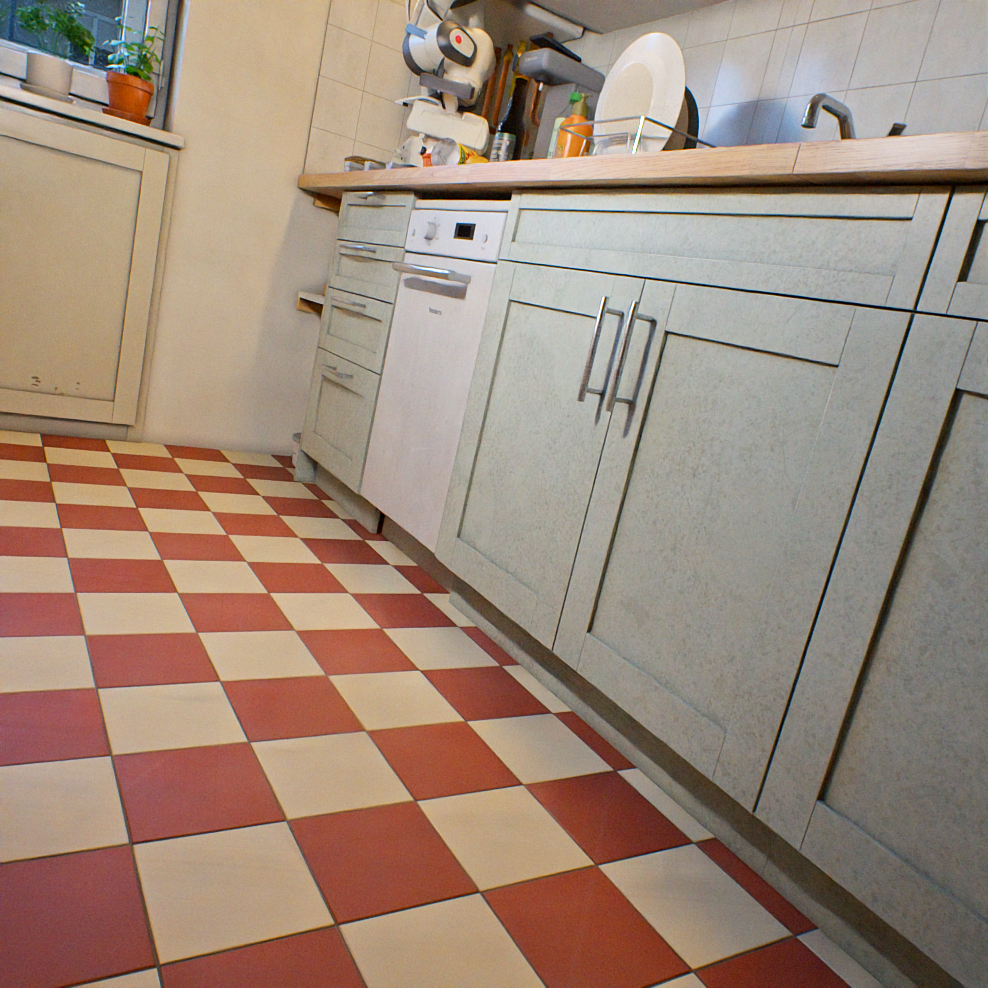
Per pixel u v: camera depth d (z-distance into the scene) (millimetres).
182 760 1053
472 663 1529
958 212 863
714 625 1110
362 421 2132
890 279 923
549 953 869
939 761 846
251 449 2773
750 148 1055
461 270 1756
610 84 1624
